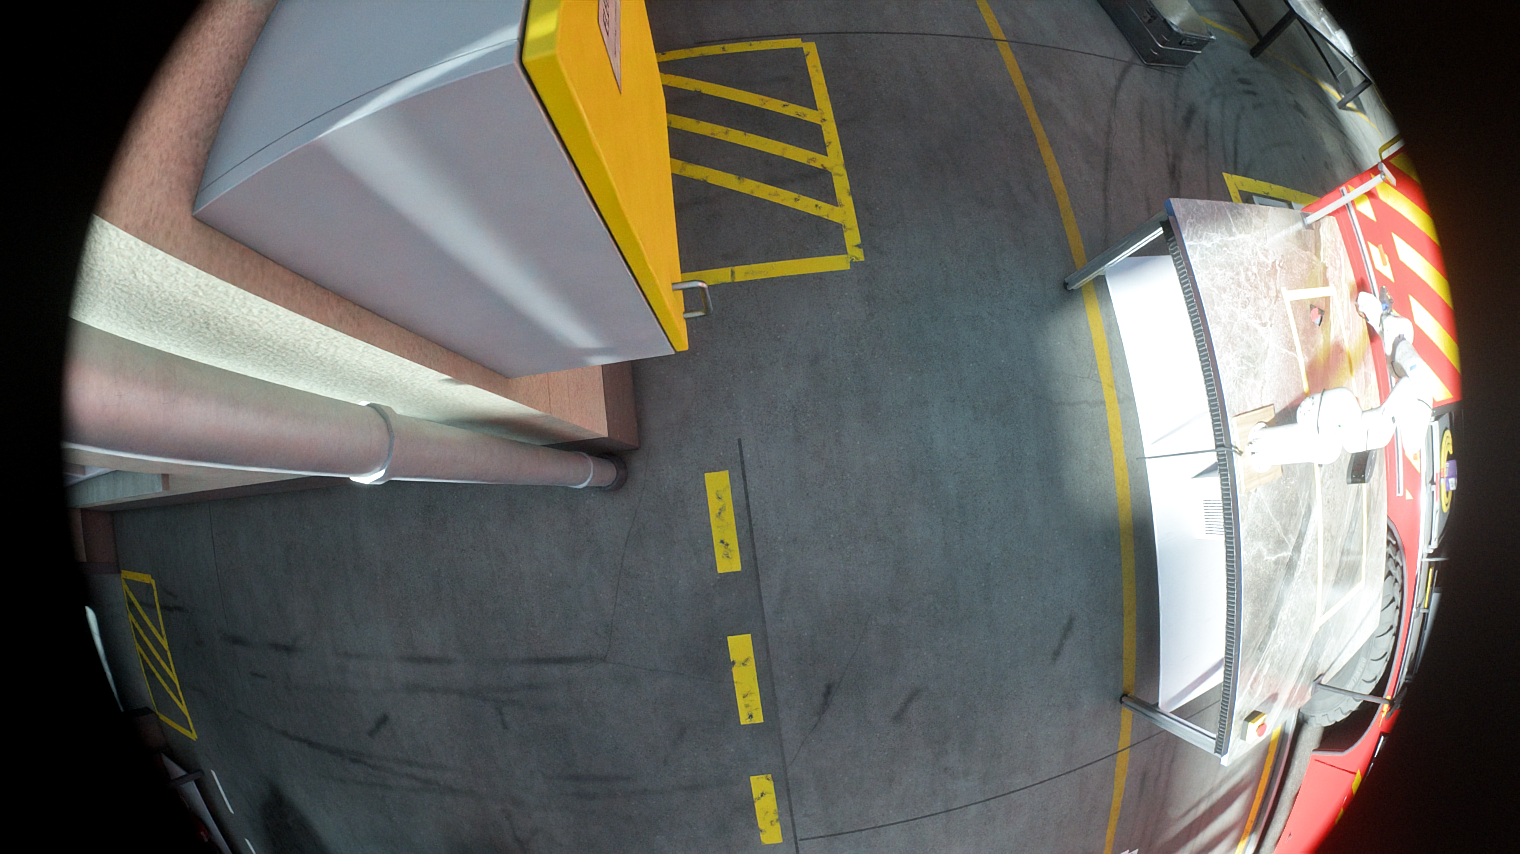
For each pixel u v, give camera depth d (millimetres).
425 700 1748
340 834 1644
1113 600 1821
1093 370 1903
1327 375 1187
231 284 262
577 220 388
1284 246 1226
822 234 1934
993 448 1870
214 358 365
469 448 786
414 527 1814
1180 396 1664
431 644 1772
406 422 627
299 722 1706
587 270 482
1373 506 1147
